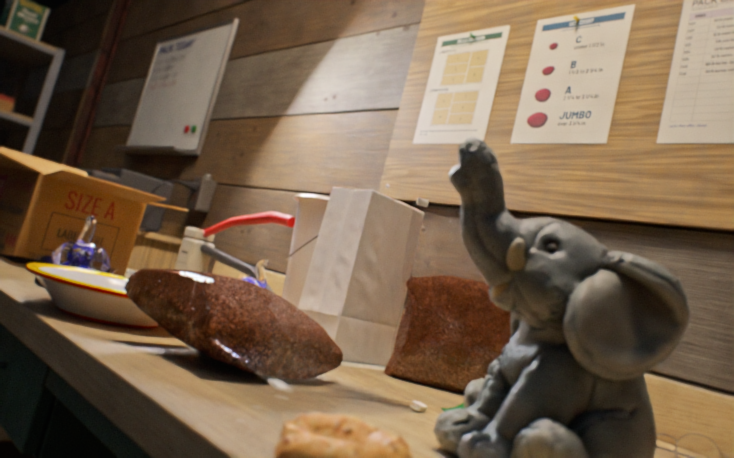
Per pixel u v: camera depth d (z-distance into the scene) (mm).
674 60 1111
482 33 1461
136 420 497
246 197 2045
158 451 462
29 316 744
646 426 507
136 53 3161
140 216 1365
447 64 1516
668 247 1050
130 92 3068
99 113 3315
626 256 515
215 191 2202
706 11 1093
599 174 1156
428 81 1548
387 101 1669
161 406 476
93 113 3398
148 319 794
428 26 1605
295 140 1932
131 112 2986
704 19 1092
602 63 1213
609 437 481
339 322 951
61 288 747
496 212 531
